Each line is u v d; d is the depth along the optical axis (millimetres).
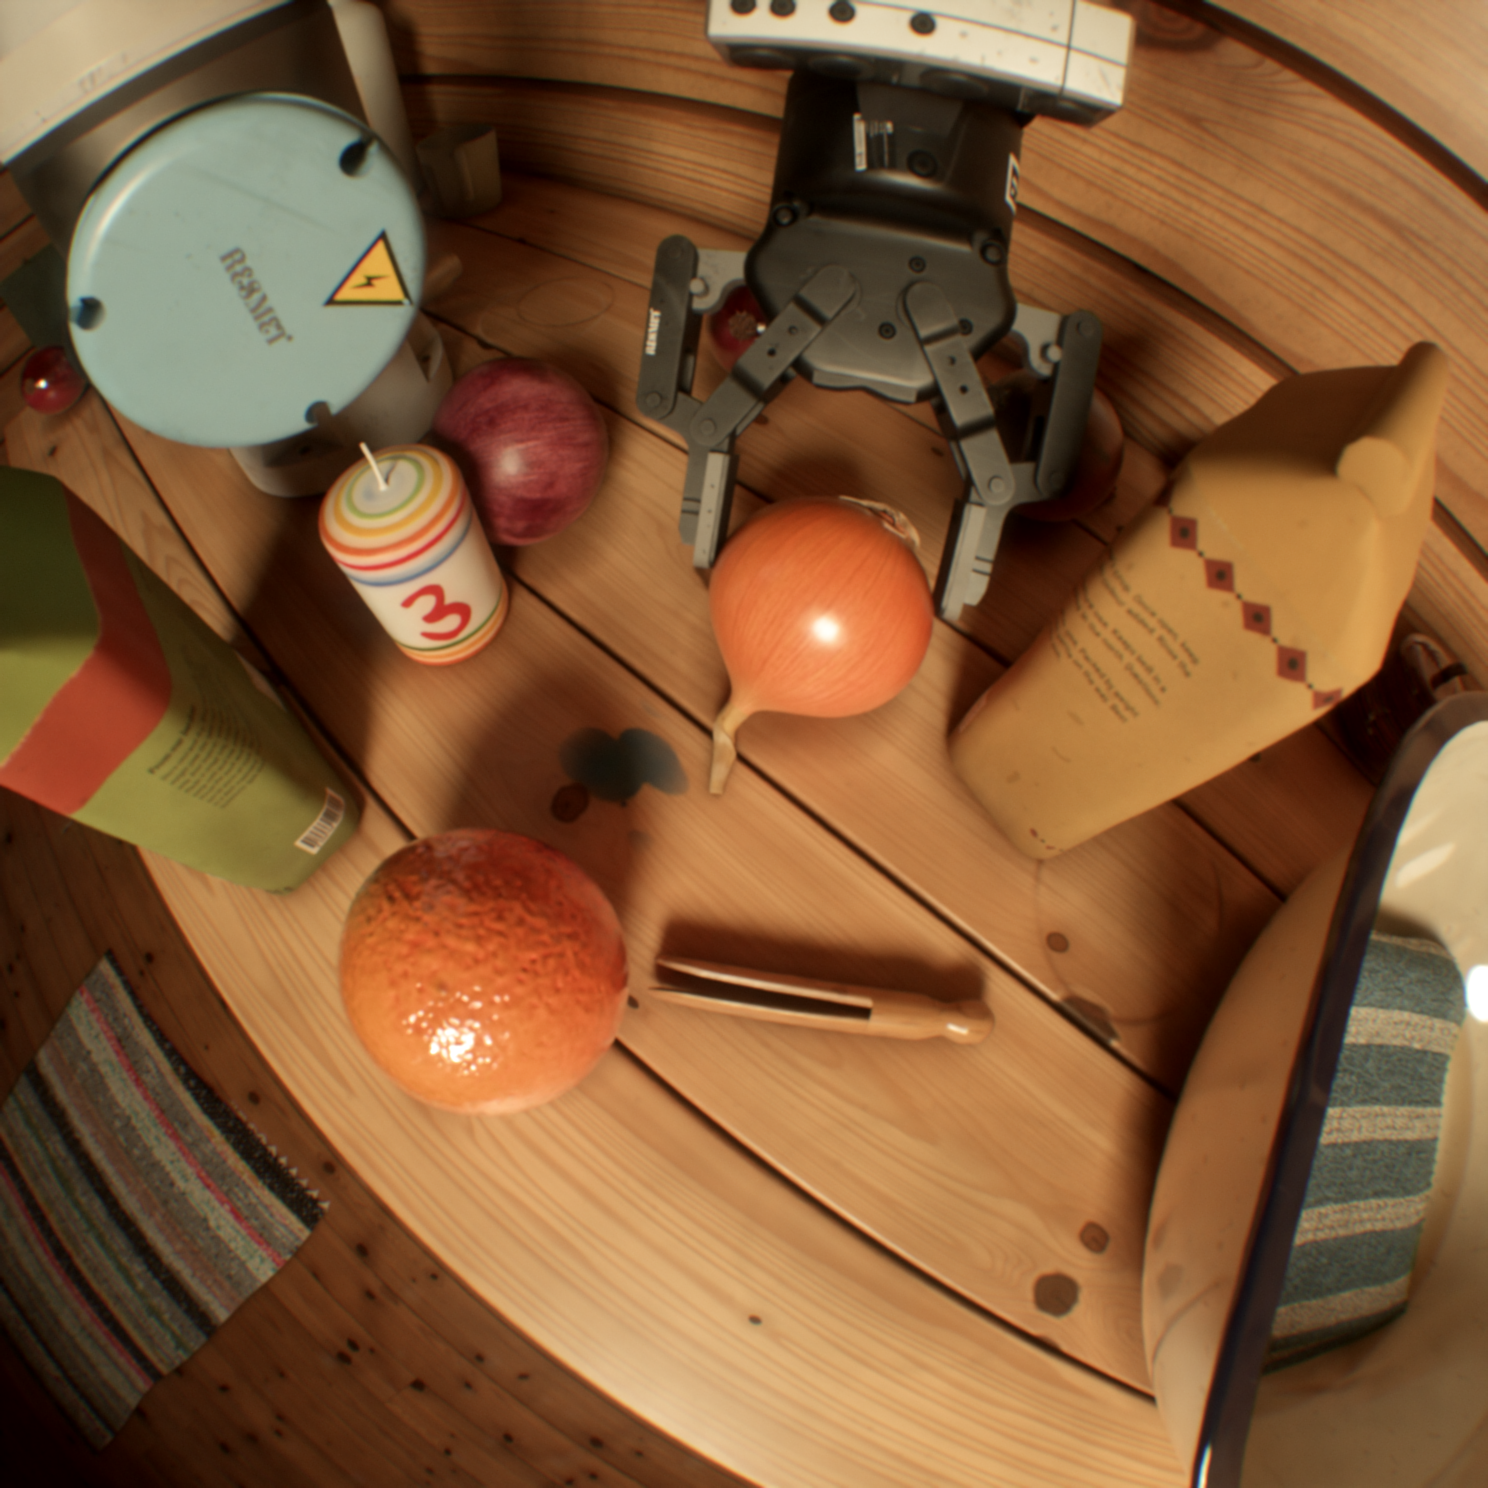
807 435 296
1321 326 181
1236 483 86
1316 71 104
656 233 391
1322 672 84
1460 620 195
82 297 83
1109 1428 111
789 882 209
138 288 90
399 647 242
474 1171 168
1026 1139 169
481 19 330
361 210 108
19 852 891
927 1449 118
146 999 800
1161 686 123
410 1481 478
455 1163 169
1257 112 135
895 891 207
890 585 176
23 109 50
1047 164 226
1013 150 130
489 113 416
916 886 208
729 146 333
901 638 180
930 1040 186
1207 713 113
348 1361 575
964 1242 155
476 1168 168
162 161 73
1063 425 164
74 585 100
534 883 142
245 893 204
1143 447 306
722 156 343
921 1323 143
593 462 231
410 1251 671
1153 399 281
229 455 304
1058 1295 142
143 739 116
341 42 94
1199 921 197
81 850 902
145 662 113
